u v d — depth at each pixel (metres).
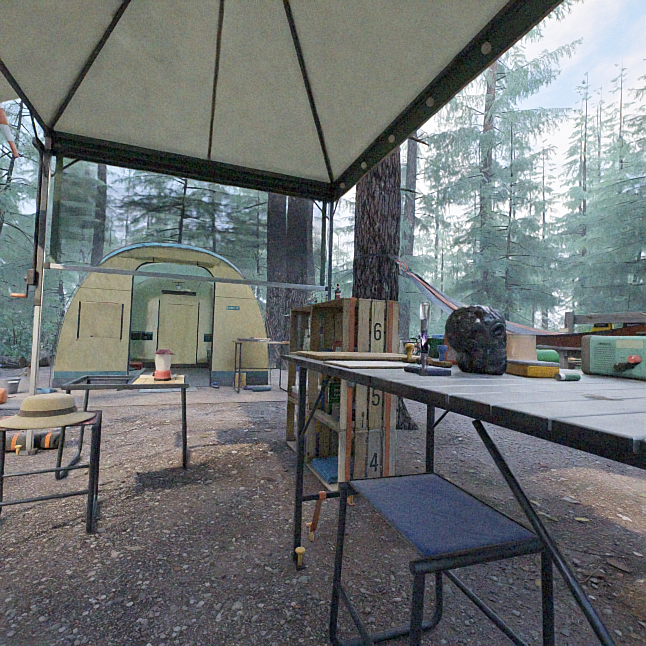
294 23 1.971
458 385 0.573
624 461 0.335
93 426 1.398
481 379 0.678
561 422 0.329
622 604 1.118
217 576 1.183
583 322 5.539
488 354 0.776
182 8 1.832
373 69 1.918
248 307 5.724
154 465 2.151
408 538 0.672
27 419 1.354
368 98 2.109
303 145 2.693
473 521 0.761
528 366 0.745
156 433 2.826
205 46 1.987
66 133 2.431
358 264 3.398
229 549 1.339
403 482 0.949
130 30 1.919
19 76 1.928
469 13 1.486
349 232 17.018
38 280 2.318
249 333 5.717
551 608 0.681
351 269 15.664
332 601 0.908
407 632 0.964
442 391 0.496
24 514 1.536
